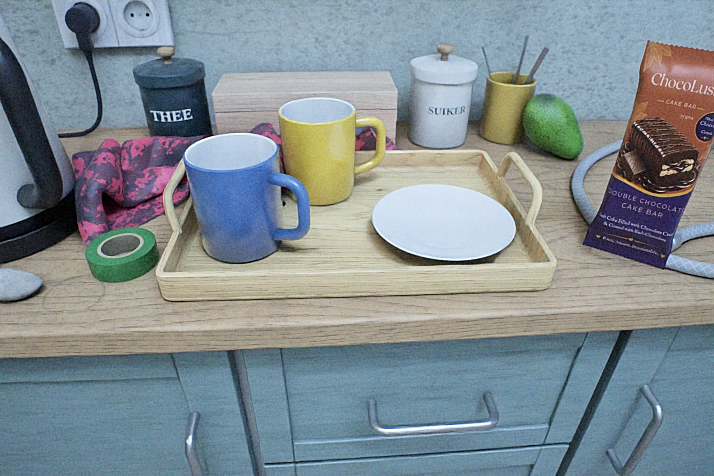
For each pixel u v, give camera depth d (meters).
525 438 0.552
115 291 0.423
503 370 0.487
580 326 0.423
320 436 0.526
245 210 0.416
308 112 0.549
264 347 0.407
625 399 0.526
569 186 0.596
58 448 0.507
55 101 0.713
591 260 0.470
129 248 0.470
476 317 0.406
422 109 0.657
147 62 0.627
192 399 0.469
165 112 0.619
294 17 0.676
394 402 0.502
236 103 0.614
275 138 0.592
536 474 0.600
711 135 0.381
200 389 0.462
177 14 0.661
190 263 0.448
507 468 0.595
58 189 0.420
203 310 0.405
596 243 0.483
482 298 0.422
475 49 0.720
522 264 0.413
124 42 0.663
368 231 0.496
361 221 0.512
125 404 0.474
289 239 0.443
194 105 0.631
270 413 0.490
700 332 0.473
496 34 0.710
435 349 0.455
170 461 0.533
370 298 0.421
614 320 0.422
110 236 0.459
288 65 0.713
